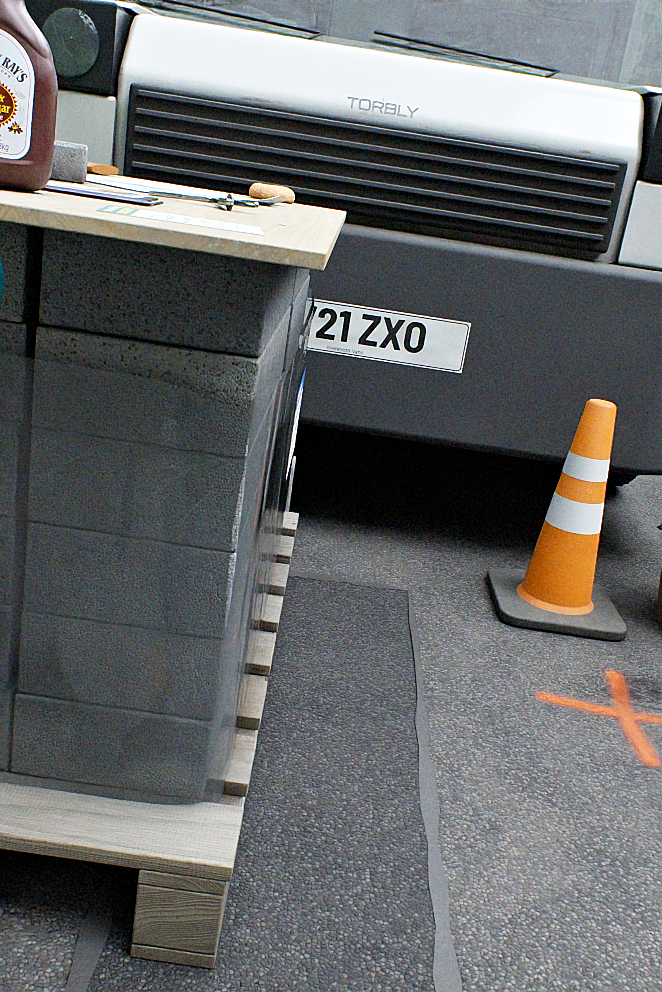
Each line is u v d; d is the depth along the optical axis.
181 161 2.009
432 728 1.550
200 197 1.223
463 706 1.632
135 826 1.017
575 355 2.096
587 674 1.814
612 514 2.830
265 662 1.394
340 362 2.116
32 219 0.779
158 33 2.017
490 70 2.056
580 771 1.497
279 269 1.001
